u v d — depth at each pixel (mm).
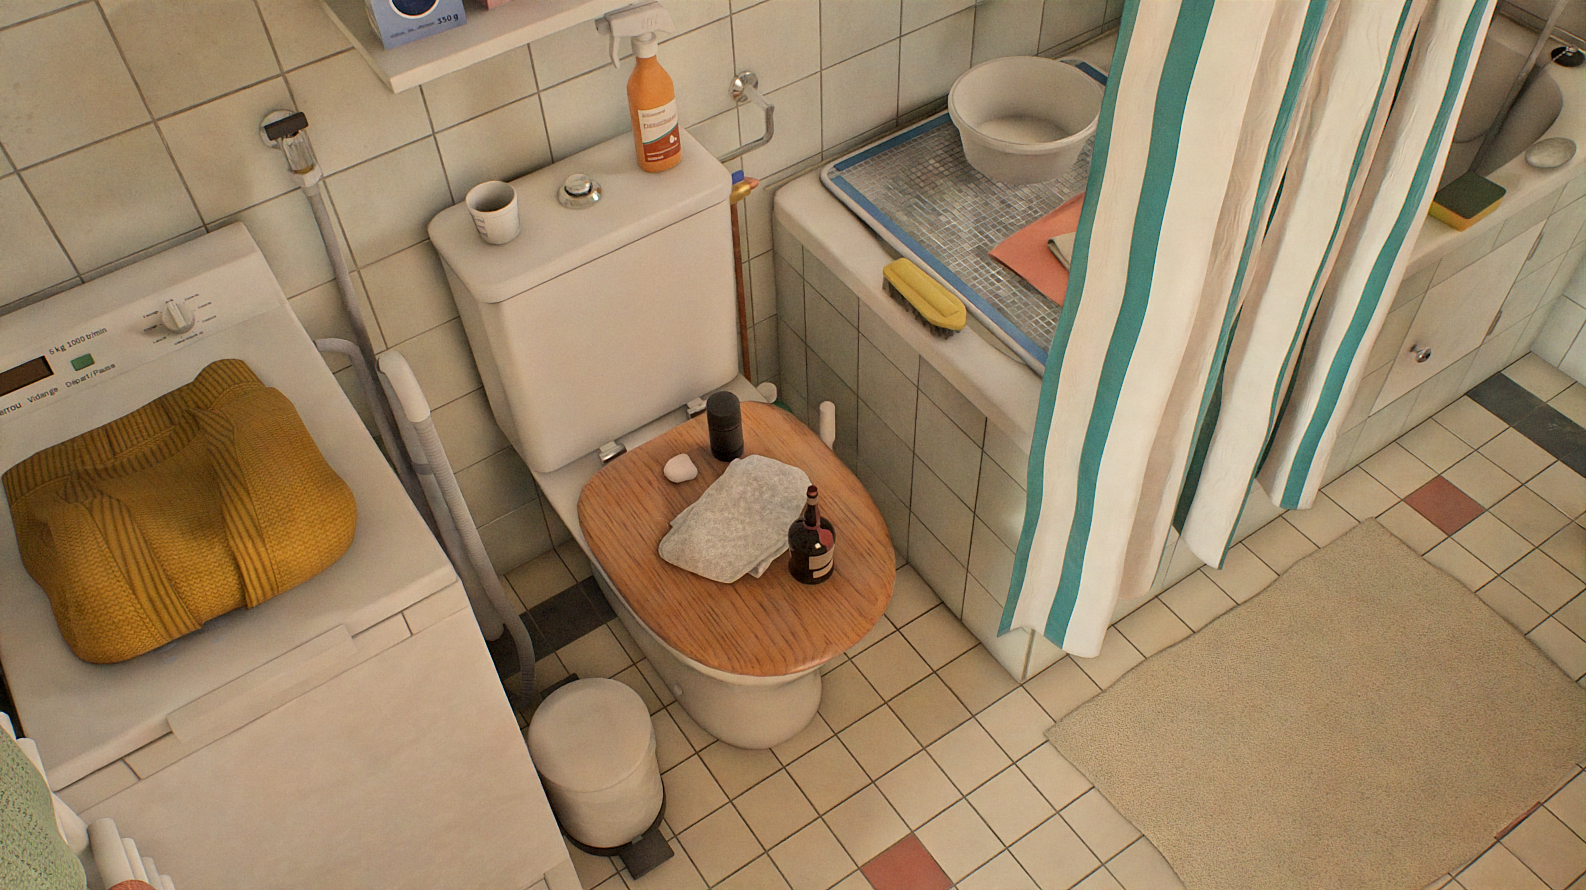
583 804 1838
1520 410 2453
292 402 1408
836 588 1725
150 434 1379
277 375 1436
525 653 2108
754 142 1892
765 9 1836
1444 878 1892
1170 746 2042
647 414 1966
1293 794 1982
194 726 1167
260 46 1464
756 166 2024
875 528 1788
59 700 1181
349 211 1665
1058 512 1648
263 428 1283
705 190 1730
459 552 1971
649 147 1717
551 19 1404
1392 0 1204
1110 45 2275
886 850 1960
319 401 1407
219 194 1549
